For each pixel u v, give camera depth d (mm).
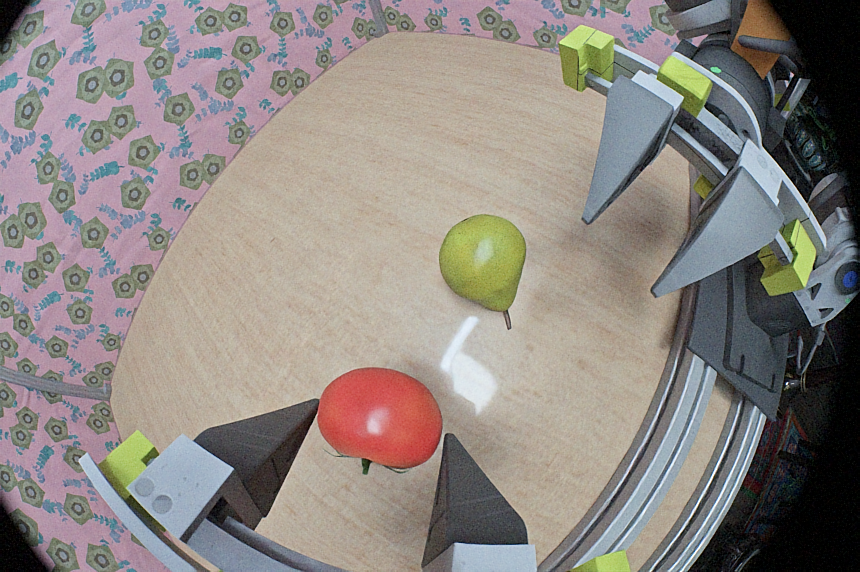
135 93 195
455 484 71
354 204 288
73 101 111
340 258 266
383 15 437
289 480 194
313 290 260
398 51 423
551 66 316
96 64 113
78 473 115
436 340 215
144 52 167
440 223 253
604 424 153
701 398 100
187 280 324
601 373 169
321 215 294
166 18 157
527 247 224
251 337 259
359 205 285
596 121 256
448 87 335
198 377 259
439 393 199
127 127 213
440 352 211
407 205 270
